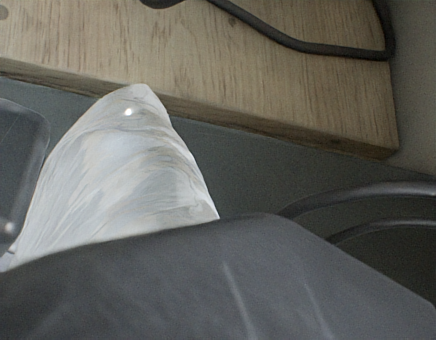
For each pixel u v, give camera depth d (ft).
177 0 1.807
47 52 1.872
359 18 2.372
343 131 2.182
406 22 2.344
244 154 1.822
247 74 2.107
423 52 2.256
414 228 1.967
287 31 2.224
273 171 1.841
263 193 1.807
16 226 0.903
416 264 1.929
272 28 2.165
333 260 0.199
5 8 1.865
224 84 2.063
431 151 2.160
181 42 2.052
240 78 2.093
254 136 1.855
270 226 0.194
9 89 1.627
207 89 2.034
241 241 0.165
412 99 2.265
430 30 2.244
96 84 1.937
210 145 1.791
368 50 2.297
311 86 2.190
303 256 0.185
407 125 2.266
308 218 1.837
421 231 1.973
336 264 0.197
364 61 2.315
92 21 1.957
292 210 1.521
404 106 2.291
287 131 2.152
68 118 1.662
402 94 2.308
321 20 2.298
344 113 2.207
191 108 2.042
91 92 1.974
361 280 0.197
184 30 2.070
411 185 1.405
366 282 0.198
